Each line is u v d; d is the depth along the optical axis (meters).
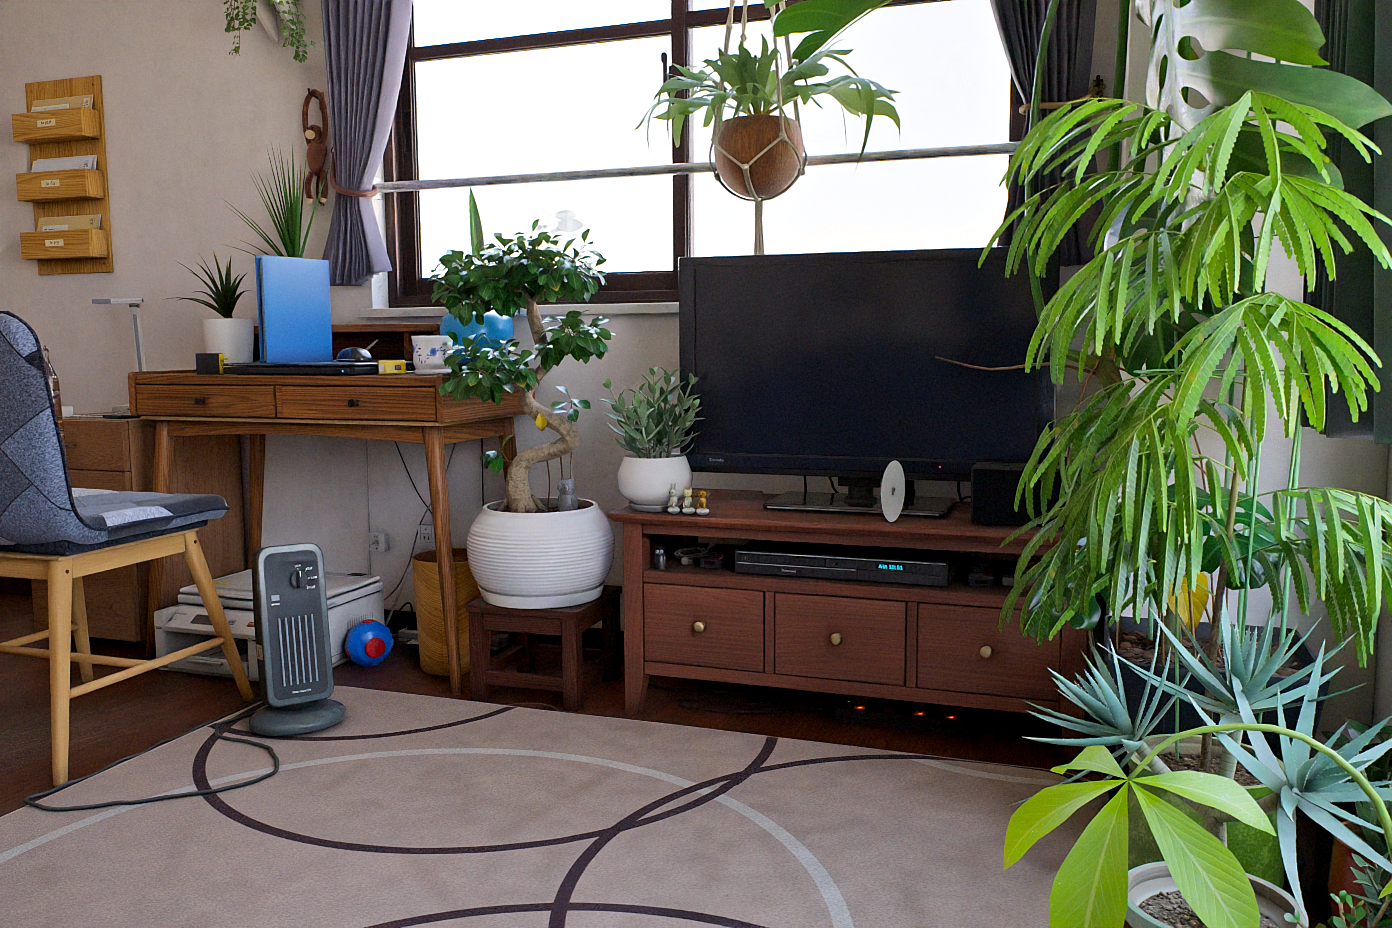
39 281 3.380
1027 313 2.154
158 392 2.702
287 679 2.239
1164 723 1.662
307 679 2.259
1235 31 1.343
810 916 1.518
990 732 2.249
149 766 2.073
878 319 2.253
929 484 2.530
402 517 3.023
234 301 2.796
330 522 3.106
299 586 2.246
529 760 2.090
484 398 2.408
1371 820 1.342
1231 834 1.420
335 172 2.871
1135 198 1.551
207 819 1.841
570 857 1.697
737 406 2.374
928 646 2.143
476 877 1.635
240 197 3.095
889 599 2.163
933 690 2.152
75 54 3.241
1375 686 1.908
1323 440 1.897
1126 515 1.316
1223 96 1.389
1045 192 2.255
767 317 2.331
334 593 2.715
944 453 2.236
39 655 2.319
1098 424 1.451
